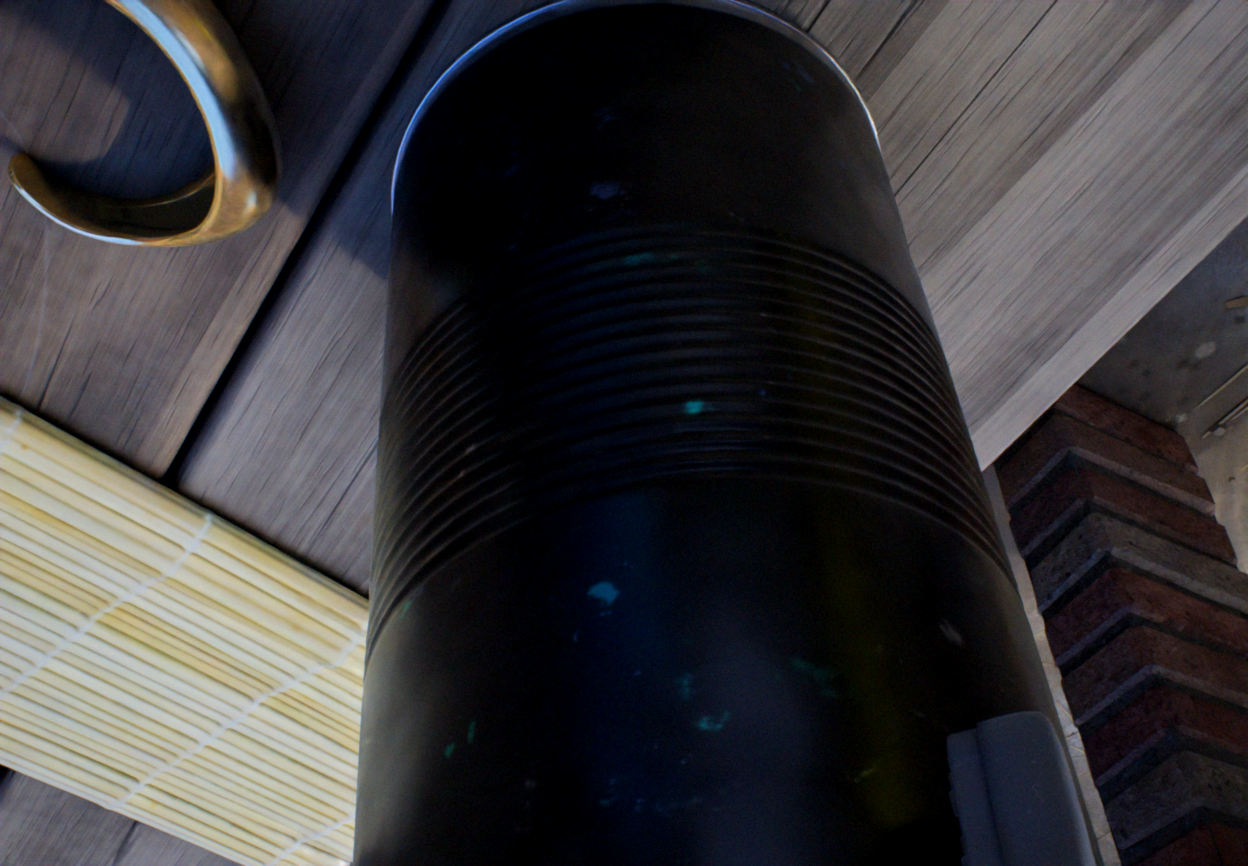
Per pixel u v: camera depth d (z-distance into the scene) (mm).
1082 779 2337
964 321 355
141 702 420
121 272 330
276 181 292
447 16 296
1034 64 309
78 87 299
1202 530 1683
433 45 299
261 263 331
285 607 394
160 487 370
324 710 424
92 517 368
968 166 325
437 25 298
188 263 330
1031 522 1654
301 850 470
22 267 328
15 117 303
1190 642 1503
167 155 311
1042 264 345
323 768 443
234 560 383
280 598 392
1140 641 1466
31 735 427
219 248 328
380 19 294
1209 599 1598
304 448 369
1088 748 1472
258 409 359
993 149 323
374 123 316
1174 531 1646
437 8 302
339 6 291
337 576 401
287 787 447
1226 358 1756
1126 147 324
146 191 317
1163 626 1511
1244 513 1942
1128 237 341
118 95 301
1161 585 1552
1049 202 333
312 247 331
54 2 287
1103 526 1568
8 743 426
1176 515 1673
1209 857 1309
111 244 325
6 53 293
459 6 294
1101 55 309
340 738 435
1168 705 1416
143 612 394
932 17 301
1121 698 1464
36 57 294
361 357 350
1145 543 1588
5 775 457
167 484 382
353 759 441
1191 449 1855
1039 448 1683
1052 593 1589
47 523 369
